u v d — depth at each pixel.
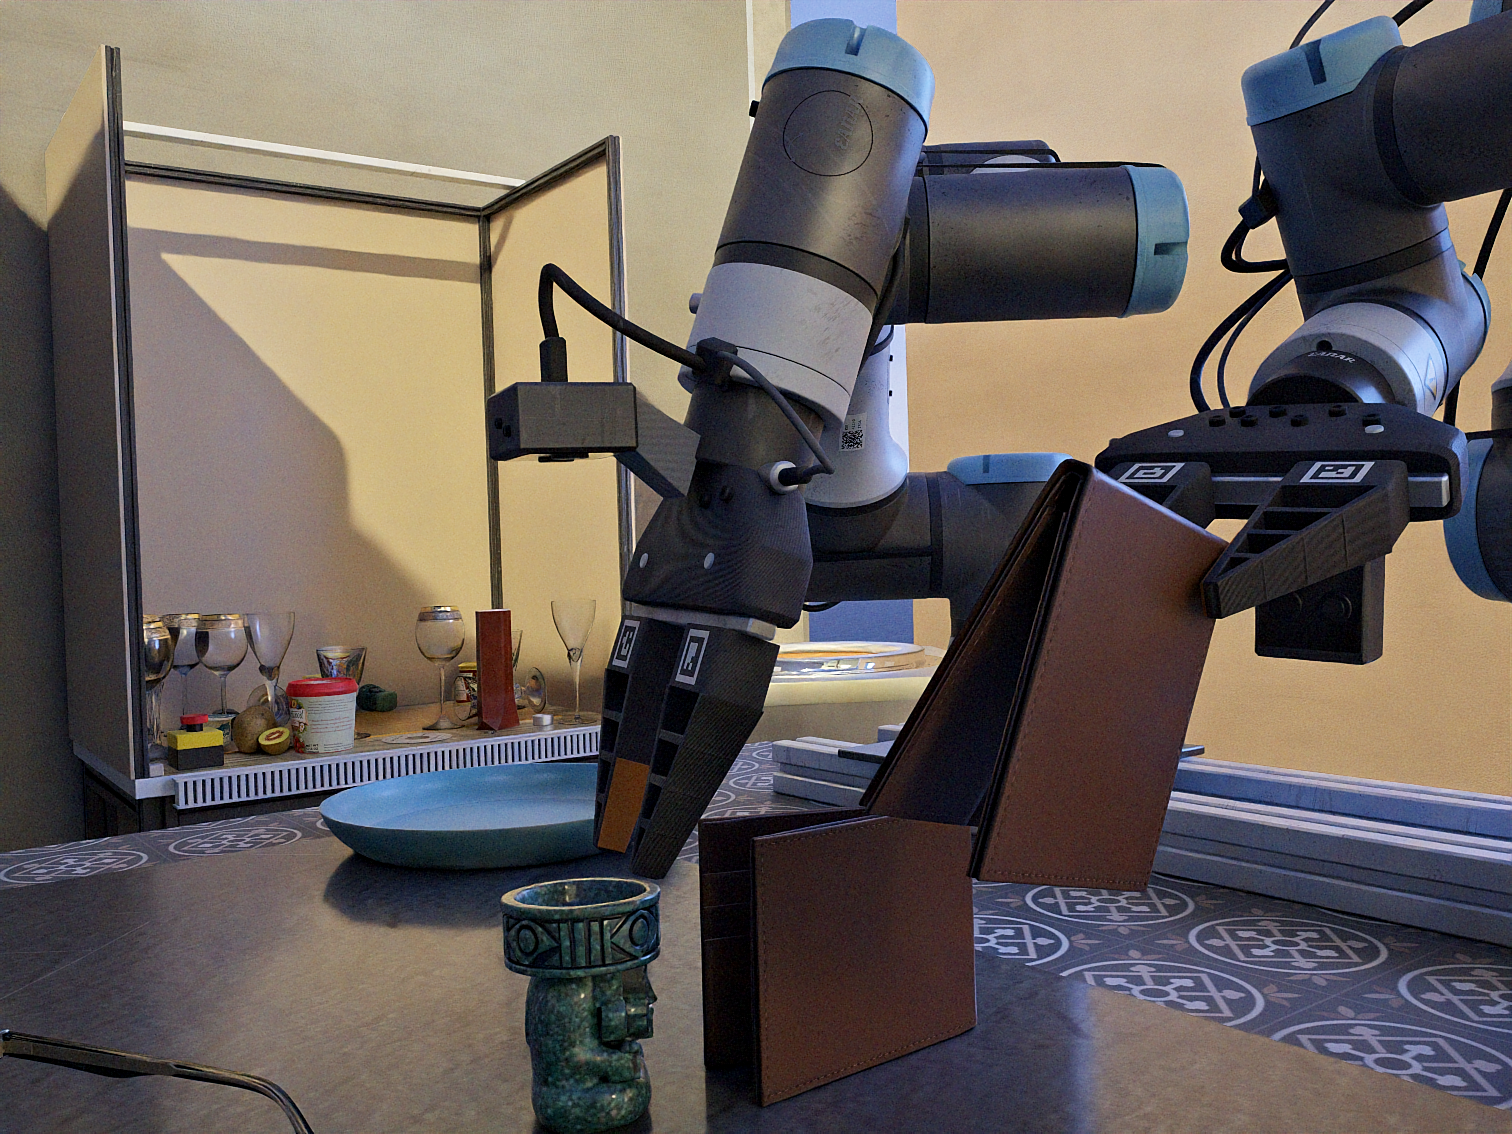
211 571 2.566
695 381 0.477
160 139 2.349
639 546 0.513
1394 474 0.409
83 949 0.666
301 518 2.666
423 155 2.890
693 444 0.459
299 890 0.771
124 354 1.932
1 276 2.396
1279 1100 0.447
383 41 2.835
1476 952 0.598
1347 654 0.495
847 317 0.462
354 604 2.728
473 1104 0.464
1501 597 0.665
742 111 3.422
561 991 0.438
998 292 0.552
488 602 2.900
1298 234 0.553
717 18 3.374
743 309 0.456
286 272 2.649
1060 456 0.893
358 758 2.096
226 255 2.583
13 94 2.409
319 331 2.687
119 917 0.724
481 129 2.974
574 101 3.120
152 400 2.505
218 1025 0.551
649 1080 0.454
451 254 2.851
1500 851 0.625
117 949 0.664
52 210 2.351
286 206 2.649
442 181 2.917
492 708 2.347
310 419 2.676
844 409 0.473
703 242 3.346
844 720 2.496
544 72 3.071
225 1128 0.451
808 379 0.454
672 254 3.289
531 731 2.325
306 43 2.734
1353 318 0.508
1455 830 0.728
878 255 0.471
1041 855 0.353
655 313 3.257
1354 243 0.537
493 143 2.992
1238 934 0.635
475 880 0.782
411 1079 0.488
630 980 0.450
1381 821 0.768
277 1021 0.553
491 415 0.456
